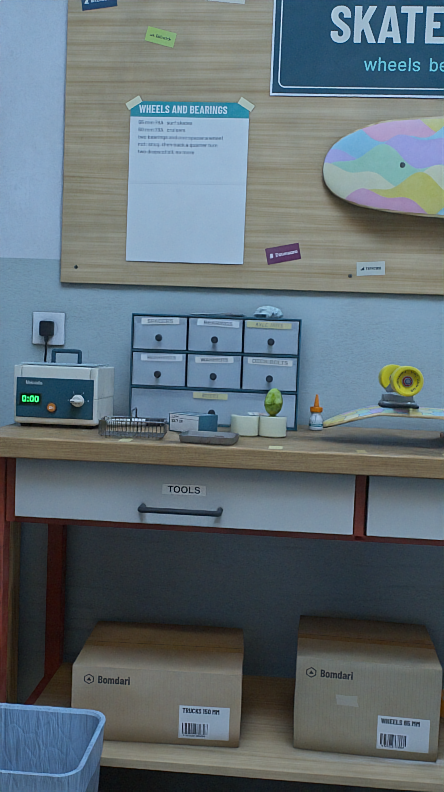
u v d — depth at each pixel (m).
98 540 2.011
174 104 1.916
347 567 1.965
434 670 1.559
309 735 1.599
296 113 1.898
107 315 1.975
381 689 1.574
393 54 1.869
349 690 1.583
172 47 1.911
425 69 1.865
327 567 1.969
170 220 1.933
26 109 1.962
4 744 1.430
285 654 1.990
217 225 1.925
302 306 1.937
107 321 1.976
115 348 1.979
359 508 1.462
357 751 1.587
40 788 1.206
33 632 2.038
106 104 1.932
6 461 1.513
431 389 1.924
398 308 1.919
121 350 1.978
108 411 1.742
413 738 1.571
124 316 1.972
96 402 1.632
